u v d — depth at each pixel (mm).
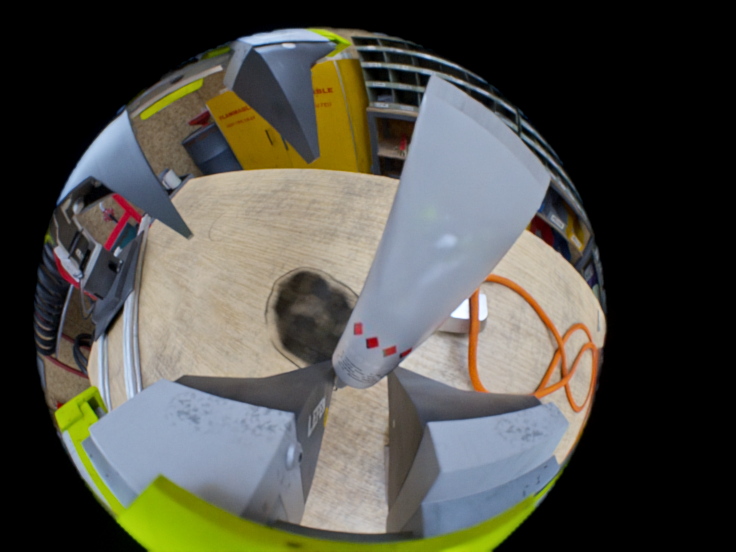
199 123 1075
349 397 152
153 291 263
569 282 118
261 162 1375
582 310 99
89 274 199
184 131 1202
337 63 449
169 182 1193
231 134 1134
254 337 189
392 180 225
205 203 314
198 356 197
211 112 907
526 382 114
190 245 274
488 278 145
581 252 452
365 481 125
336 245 205
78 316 958
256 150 1258
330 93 661
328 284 190
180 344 210
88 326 1096
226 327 201
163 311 238
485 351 136
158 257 295
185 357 202
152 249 317
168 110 849
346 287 185
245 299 207
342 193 233
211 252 251
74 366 926
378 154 1053
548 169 345
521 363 122
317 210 230
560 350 99
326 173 258
